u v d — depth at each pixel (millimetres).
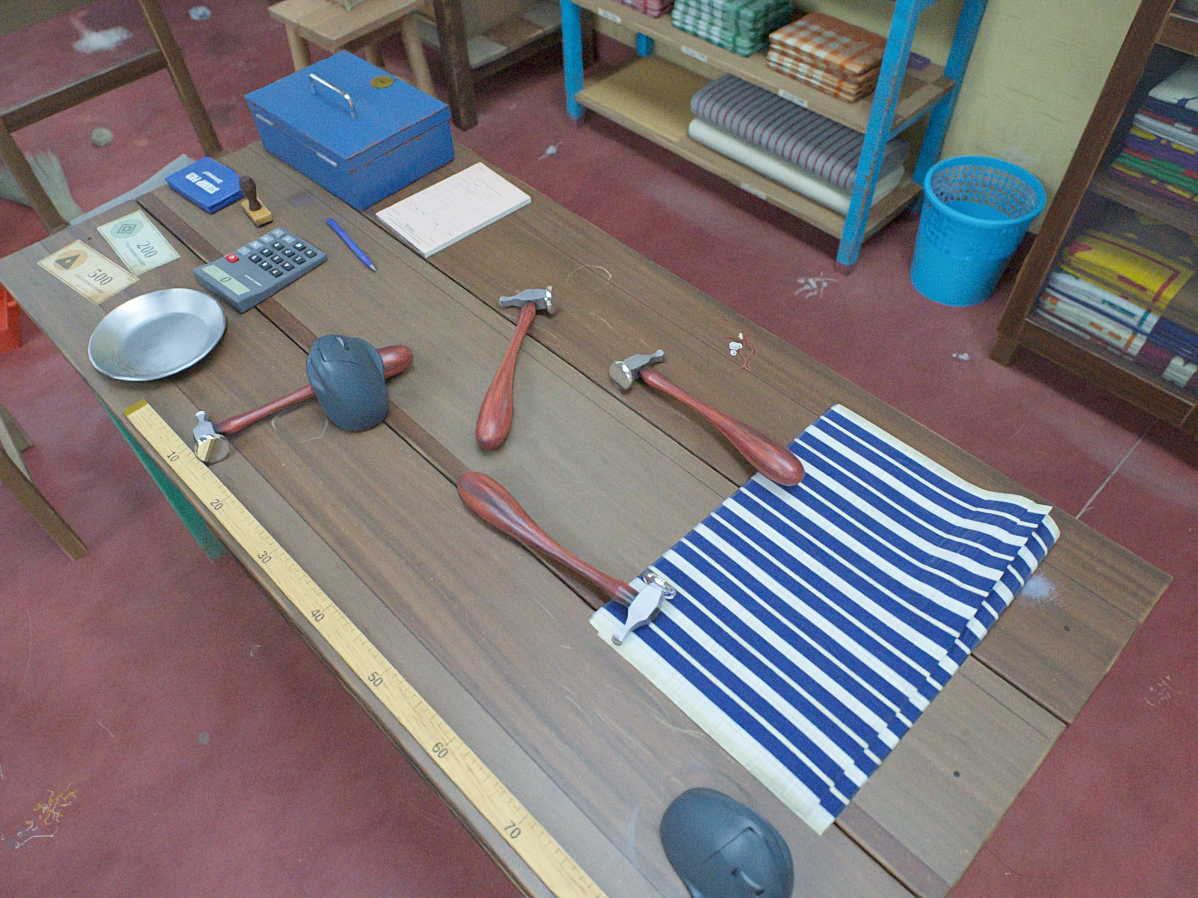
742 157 2429
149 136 2851
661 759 791
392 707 819
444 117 1329
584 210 2556
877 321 2240
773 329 2229
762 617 874
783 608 880
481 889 1428
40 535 1880
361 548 939
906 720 808
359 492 985
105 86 1767
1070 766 1531
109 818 1510
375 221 1296
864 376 2121
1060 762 1536
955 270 2178
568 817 761
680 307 1165
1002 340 2089
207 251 1260
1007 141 2201
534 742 803
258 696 1643
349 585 910
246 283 1188
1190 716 1582
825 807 760
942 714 812
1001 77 2122
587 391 1075
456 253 1245
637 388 1075
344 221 1298
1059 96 2050
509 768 789
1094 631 861
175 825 1500
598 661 852
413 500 977
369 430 1042
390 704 820
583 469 999
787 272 2366
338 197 1342
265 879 1444
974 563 883
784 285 2333
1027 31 2020
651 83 2759
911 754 790
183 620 1746
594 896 715
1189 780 1512
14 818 1513
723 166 2472
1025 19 2008
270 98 1346
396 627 879
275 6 2421
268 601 1769
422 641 869
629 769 786
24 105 1680
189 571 1816
